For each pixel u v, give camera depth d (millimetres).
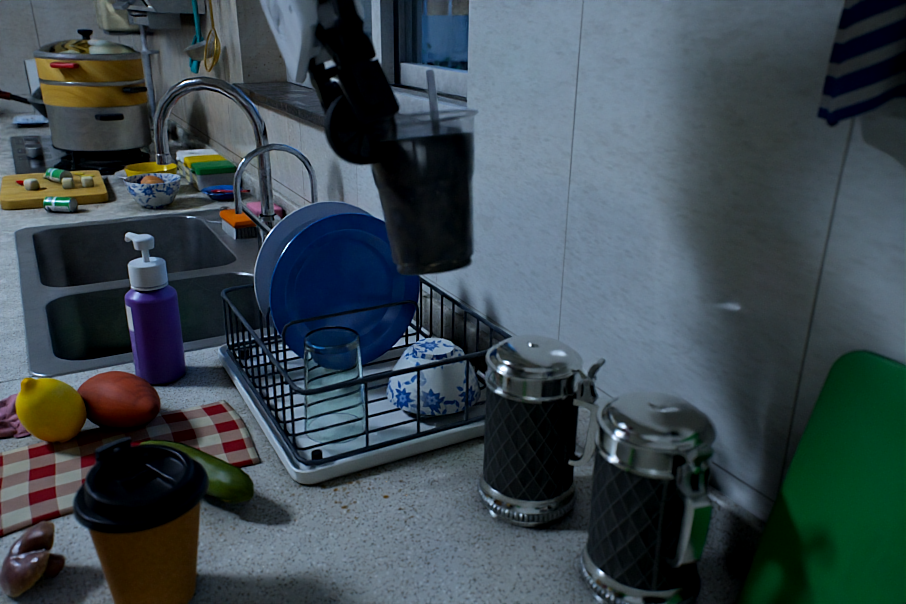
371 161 566
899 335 527
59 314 1262
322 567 665
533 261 898
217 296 1387
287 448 833
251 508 741
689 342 696
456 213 573
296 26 534
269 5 578
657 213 706
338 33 519
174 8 2068
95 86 2096
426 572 659
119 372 874
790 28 562
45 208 1757
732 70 610
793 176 577
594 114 761
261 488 772
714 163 639
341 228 939
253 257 1465
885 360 529
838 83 484
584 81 767
